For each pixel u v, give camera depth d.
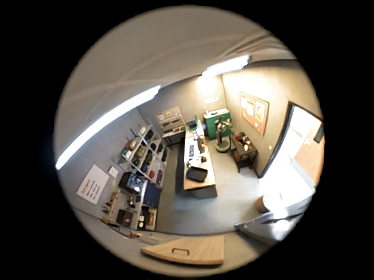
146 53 0.137
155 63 0.234
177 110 3.276
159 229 1.613
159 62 0.241
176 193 2.397
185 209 1.945
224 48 0.249
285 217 0.318
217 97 2.953
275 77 0.663
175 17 0.052
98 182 1.160
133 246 0.382
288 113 0.690
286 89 0.582
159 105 3.131
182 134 4.004
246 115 1.894
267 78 0.811
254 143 1.865
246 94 1.550
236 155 2.289
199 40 0.149
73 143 0.389
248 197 1.628
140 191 1.827
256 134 1.683
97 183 1.130
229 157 2.751
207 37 0.138
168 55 0.207
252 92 1.335
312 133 0.788
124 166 2.011
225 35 0.130
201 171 1.721
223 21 0.069
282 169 1.641
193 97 2.978
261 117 1.319
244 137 2.004
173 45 0.148
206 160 1.850
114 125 1.963
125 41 0.064
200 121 3.600
